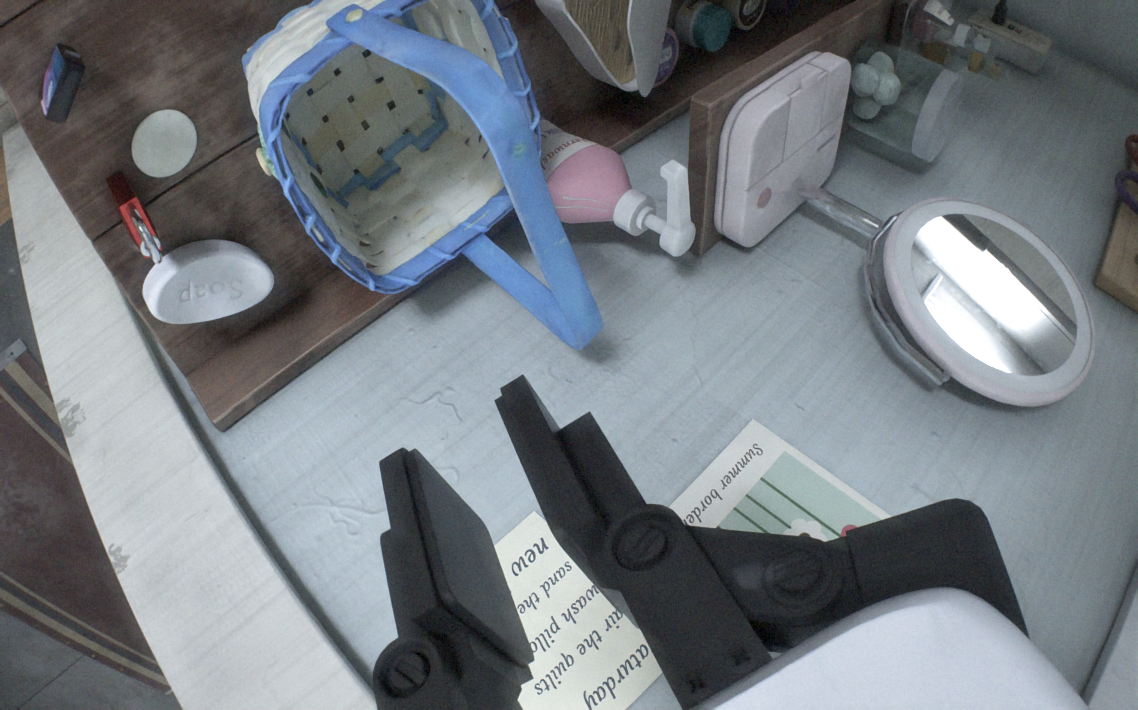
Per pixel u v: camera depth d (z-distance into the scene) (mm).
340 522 395
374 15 301
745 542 89
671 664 75
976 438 390
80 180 334
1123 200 494
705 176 460
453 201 471
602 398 442
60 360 481
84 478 401
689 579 83
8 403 1070
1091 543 327
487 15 353
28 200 673
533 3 521
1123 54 677
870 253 449
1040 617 305
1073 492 352
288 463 426
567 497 98
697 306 487
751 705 61
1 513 1141
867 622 62
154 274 388
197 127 378
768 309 479
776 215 511
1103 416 384
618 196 469
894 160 587
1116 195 539
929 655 56
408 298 517
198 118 375
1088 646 286
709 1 683
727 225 487
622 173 482
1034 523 345
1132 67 676
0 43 254
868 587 78
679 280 505
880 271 495
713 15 634
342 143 468
